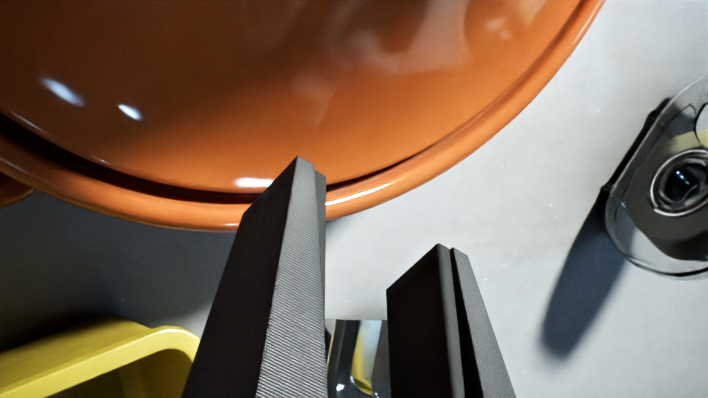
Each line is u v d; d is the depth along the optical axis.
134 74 0.294
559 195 0.497
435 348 0.121
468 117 0.372
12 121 0.301
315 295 0.106
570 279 0.512
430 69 0.337
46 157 0.307
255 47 0.293
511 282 0.493
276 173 0.337
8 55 0.285
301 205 0.116
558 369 0.521
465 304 0.124
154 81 0.296
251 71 0.301
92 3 0.277
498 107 0.383
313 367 0.098
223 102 0.308
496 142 0.471
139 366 0.396
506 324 0.497
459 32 0.329
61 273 0.382
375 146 0.352
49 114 0.296
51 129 0.299
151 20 0.282
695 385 0.577
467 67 0.353
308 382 0.096
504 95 0.387
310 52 0.300
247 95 0.308
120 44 0.286
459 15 0.318
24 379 0.332
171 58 0.292
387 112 0.342
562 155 0.492
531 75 0.387
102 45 0.286
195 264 0.409
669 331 0.556
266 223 0.118
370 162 0.355
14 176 0.300
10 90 0.290
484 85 0.369
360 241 0.445
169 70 0.295
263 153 0.329
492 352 0.121
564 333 0.518
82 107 0.298
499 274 0.488
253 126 0.319
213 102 0.307
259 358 0.095
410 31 0.309
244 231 0.123
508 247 0.488
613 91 0.500
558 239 0.502
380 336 0.445
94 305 0.391
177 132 0.312
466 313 0.123
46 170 0.301
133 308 0.400
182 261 0.406
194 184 0.325
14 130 0.302
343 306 0.448
